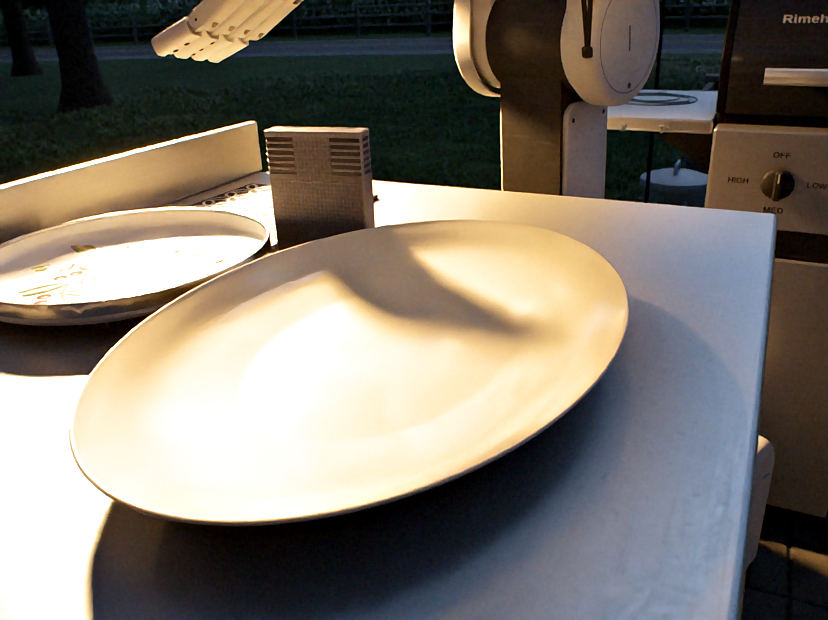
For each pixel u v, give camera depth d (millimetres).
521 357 370
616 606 225
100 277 516
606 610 224
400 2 31311
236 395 347
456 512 271
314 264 484
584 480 286
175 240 591
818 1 1162
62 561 254
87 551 258
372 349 389
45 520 275
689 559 243
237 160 814
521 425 288
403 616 226
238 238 578
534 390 329
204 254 555
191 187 755
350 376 362
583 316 395
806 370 1301
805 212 1199
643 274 492
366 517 271
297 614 228
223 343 392
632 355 383
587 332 373
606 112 924
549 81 864
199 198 747
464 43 905
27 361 406
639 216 621
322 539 260
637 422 323
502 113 936
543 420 281
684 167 4711
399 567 246
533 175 934
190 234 599
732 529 255
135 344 362
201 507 242
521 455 303
